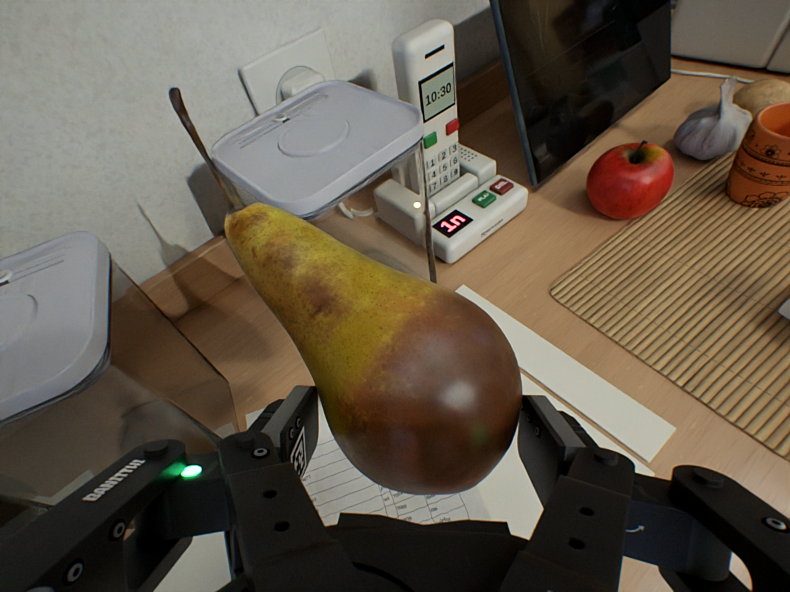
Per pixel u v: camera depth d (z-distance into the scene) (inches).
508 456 11.35
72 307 8.10
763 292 12.97
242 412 13.62
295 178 9.46
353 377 4.62
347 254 5.28
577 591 2.02
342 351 4.75
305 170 9.58
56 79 10.92
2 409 6.92
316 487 11.67
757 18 18.63
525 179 18.09
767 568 2.70
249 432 4.02
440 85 13.51
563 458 4.11
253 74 13.54
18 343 7.76
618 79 17.54
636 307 13.40
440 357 4.46
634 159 14.56
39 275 8.94
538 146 16.10
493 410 4.54
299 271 5.03
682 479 3.49
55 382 6.98
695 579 3.44
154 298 15.34
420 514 10.82
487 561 2.63
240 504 2.76
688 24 20.37
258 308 16.21
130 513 3.10
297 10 13.79
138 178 13.40
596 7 15.63
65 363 7.22
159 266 15.47
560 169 18.11
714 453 10.64
